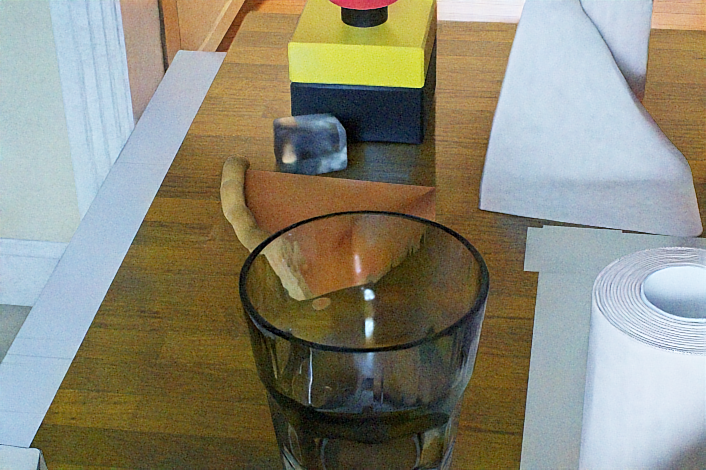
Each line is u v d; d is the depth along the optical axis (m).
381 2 0.729
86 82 1.962
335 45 0.728
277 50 0.848
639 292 0.466
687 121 0.765
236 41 0.859
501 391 0.581
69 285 0.656
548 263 0.656
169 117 0.788
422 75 0.729
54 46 1.959
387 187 0.658
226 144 0.755
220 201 0.708
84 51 1.937
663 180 0.713
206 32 2.632
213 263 0.663
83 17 1.911
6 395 0.591
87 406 0.579
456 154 0.741
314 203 0.647
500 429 0.562
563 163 0.716
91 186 2.051
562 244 0.669
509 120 0.718
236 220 0.621
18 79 1.997
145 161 0.748
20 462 0.267
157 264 0.663
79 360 0.604
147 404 0.579
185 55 0.852
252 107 0.789
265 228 0.630
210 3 2.644
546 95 0.719
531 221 0.686
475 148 0.746
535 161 0.715
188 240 0.679
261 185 0.660
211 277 0.653
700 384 0.440
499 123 0.718
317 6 0.767
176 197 0.712
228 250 0.671
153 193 0.721
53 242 2.133
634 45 0.757
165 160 0.749
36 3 1.929
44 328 0.629
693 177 0.717
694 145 0.743
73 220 2.109
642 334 0.443
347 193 0.654
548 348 0.604
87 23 1.916
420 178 0.722
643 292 0.459
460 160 0.736
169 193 0.715
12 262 2.152
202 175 0.729
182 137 0.769
